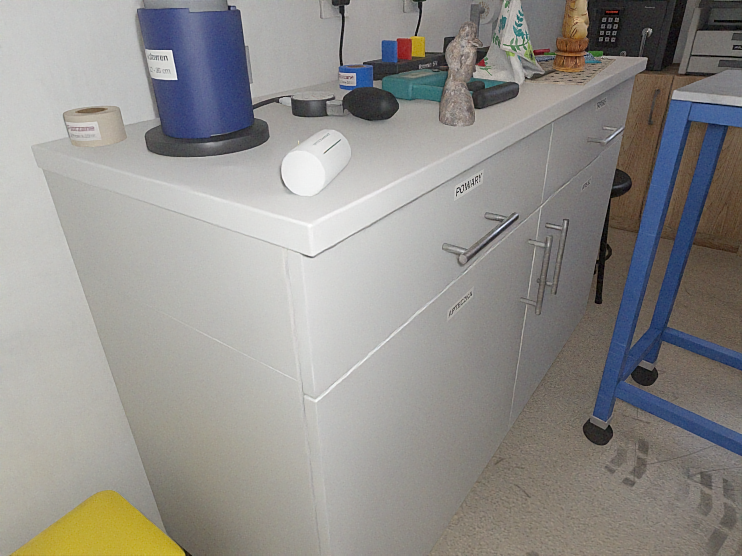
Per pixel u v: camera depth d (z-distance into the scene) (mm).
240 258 492
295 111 772
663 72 2185
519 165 819
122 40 718
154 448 870
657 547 1088
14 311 698
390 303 593
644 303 1930
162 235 561
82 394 813
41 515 811
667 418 1162
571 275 1373
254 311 515
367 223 474
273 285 478
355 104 717
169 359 684
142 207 562
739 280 2064
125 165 566
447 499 994
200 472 788
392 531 798
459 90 690
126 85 739
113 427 877
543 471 1268
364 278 533
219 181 509
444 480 945
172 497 922
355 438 613
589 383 1546
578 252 1367
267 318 507
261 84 938
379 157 571
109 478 898
